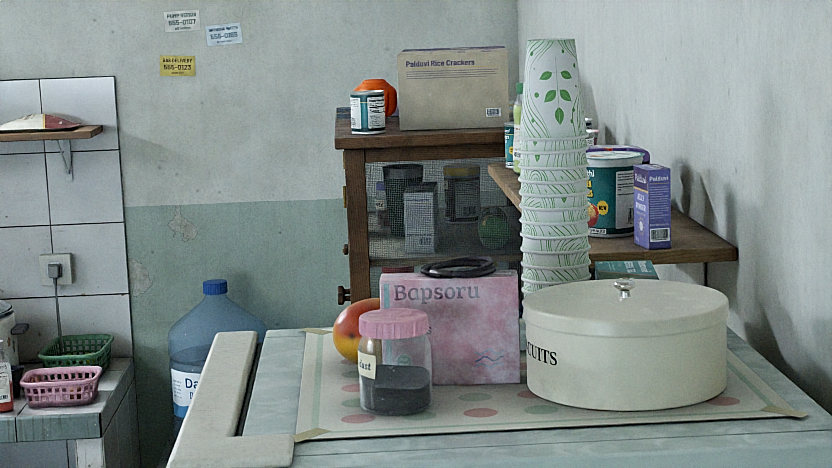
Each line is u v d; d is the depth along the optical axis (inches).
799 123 61.39
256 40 157.88
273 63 158.35
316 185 160.62
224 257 161.35
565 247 64.71
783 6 62.93
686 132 81.89
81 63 157.36
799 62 61.04
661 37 87.29
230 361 64.09
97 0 156.42
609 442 50.91
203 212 160.47
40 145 158.18
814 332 60.61
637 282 60.15
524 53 154.19
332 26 158.05
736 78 70.95
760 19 66.46
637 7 94.02
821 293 59.48
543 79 63.88
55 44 156.92
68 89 157.41
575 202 64.61
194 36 157.50
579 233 64.93
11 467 163.51
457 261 60.35
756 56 67.36
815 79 59.06
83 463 141.50
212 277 161.63
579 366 54.50
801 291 62.12
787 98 62.91
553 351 55.24
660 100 88.32
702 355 54.64
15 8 156.14
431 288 58.09
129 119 158.52
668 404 54.20
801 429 51.69
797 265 62.52
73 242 159.98
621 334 53.61
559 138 63.85
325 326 163.10
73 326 161.40
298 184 160.51
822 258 59.16
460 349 58.44
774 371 59.42
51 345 157.00
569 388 54.91
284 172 160.23
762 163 67.12
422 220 117.71
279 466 49.39
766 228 66.93
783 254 64.47
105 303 161.18
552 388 55.54
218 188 160.14
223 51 157.89
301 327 162.99
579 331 54.18
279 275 161.96
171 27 157.18
